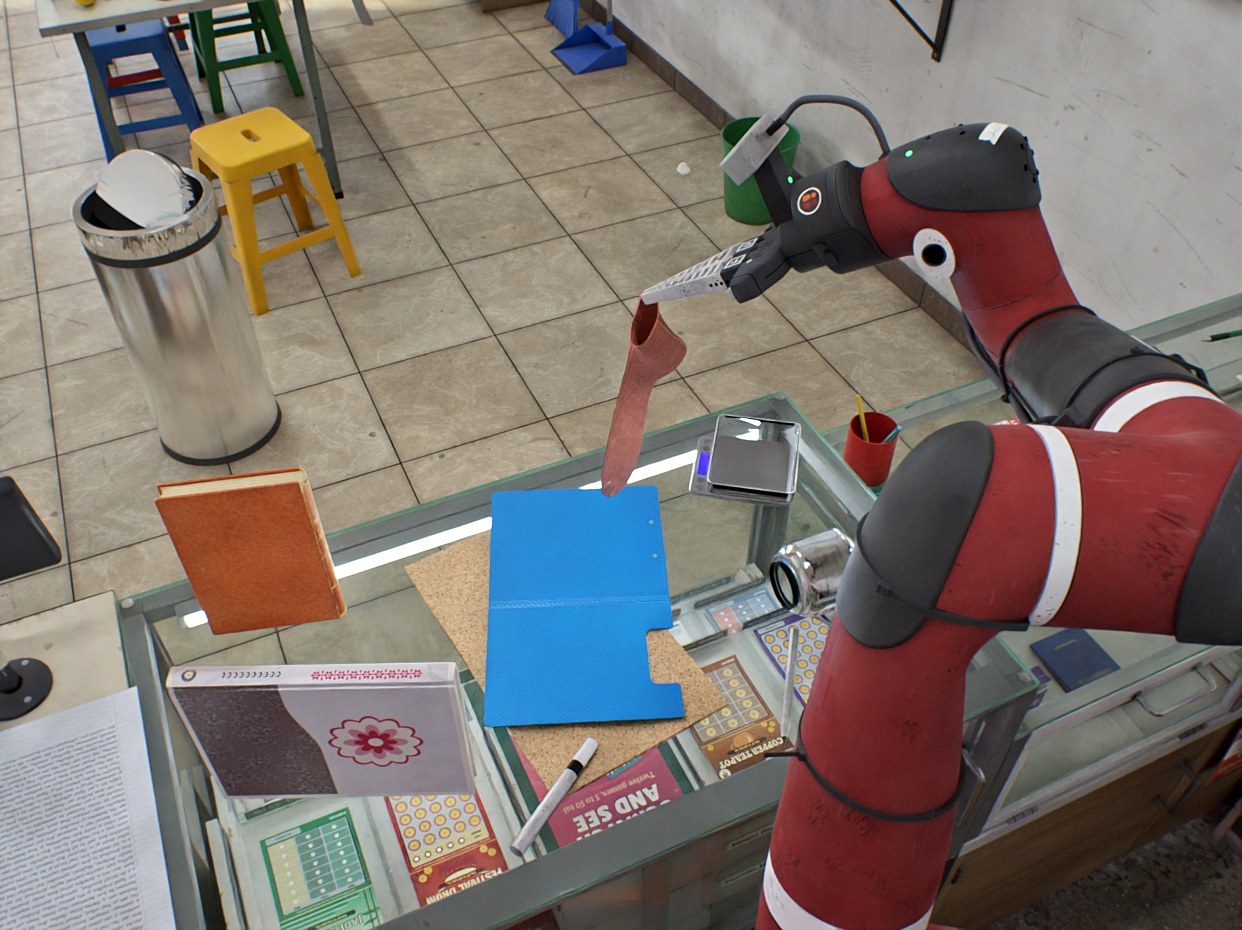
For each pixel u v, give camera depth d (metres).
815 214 0.881
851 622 0.563
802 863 0.635
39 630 1.203
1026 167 0.822
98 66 3.492
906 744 0.560
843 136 3.260
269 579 1.147
